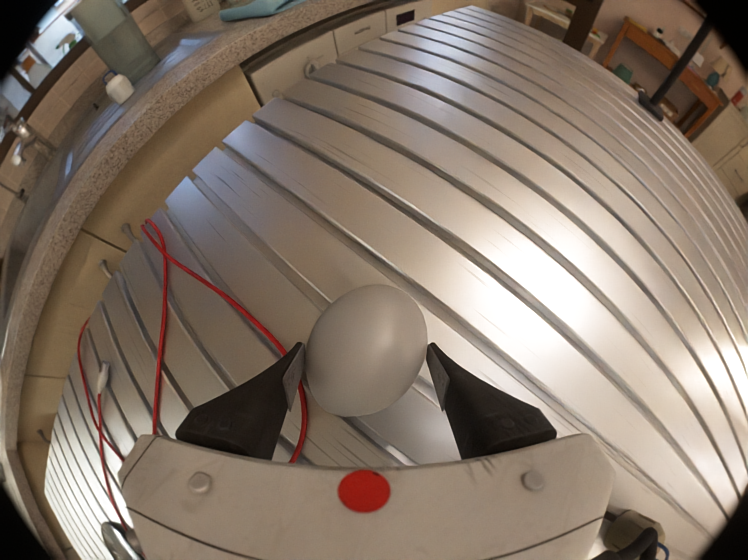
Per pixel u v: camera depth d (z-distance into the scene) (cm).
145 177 31.3
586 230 18.8
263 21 26.3
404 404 15.9
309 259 19.2
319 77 26.3
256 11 26.1
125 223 32.5
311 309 18.1
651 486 11.4
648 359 14.6
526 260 18.0
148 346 18.2
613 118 22.6
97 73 29.5
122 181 27.8
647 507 9.9
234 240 20.2
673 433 11.8
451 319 18.4
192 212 21.6
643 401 13.6
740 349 11.6
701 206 18.1
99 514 12.0
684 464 10.2
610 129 21.9
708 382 12.7
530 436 6.2
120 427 15.9
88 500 12.5
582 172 20.0
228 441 5.9
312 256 19.2
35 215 29.5
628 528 8.5
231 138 24.2
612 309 16.8
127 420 16.8
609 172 19.9
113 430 15.8
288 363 11.1
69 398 16.8
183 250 20.5
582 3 42.4
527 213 19.1
